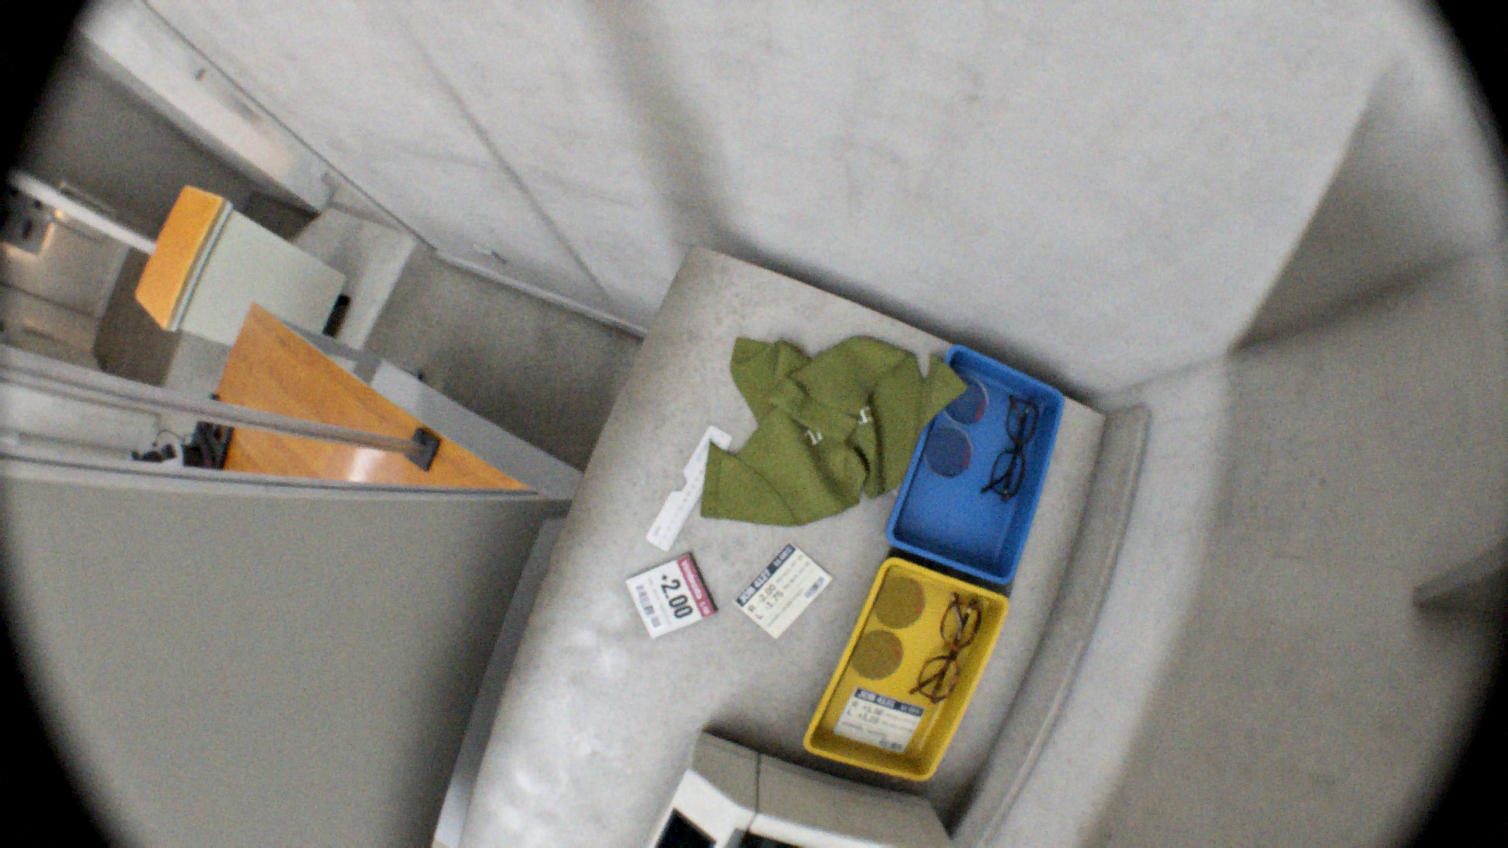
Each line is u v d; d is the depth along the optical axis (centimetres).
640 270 95.0
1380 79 8.8
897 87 30.9
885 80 30.7
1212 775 20.9
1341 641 16.0
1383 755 9.0
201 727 16.0
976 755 48.9
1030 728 44.2
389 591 38.4
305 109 63.0
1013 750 44.7
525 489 68.7
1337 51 9.8
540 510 69.4
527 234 98.3
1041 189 33.9
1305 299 25.2
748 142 44.5
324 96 56.4
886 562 49.9
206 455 67.8
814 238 58.2
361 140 72.4
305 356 75.8
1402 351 16.2
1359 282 19.6
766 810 37.3
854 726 49.7
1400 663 10.8
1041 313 51.2
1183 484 39.6
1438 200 10.0
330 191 167.0
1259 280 27.4
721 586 53.6
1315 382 25.1
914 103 31.7
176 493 15.0
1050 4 19.1
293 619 25.9
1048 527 54.2
